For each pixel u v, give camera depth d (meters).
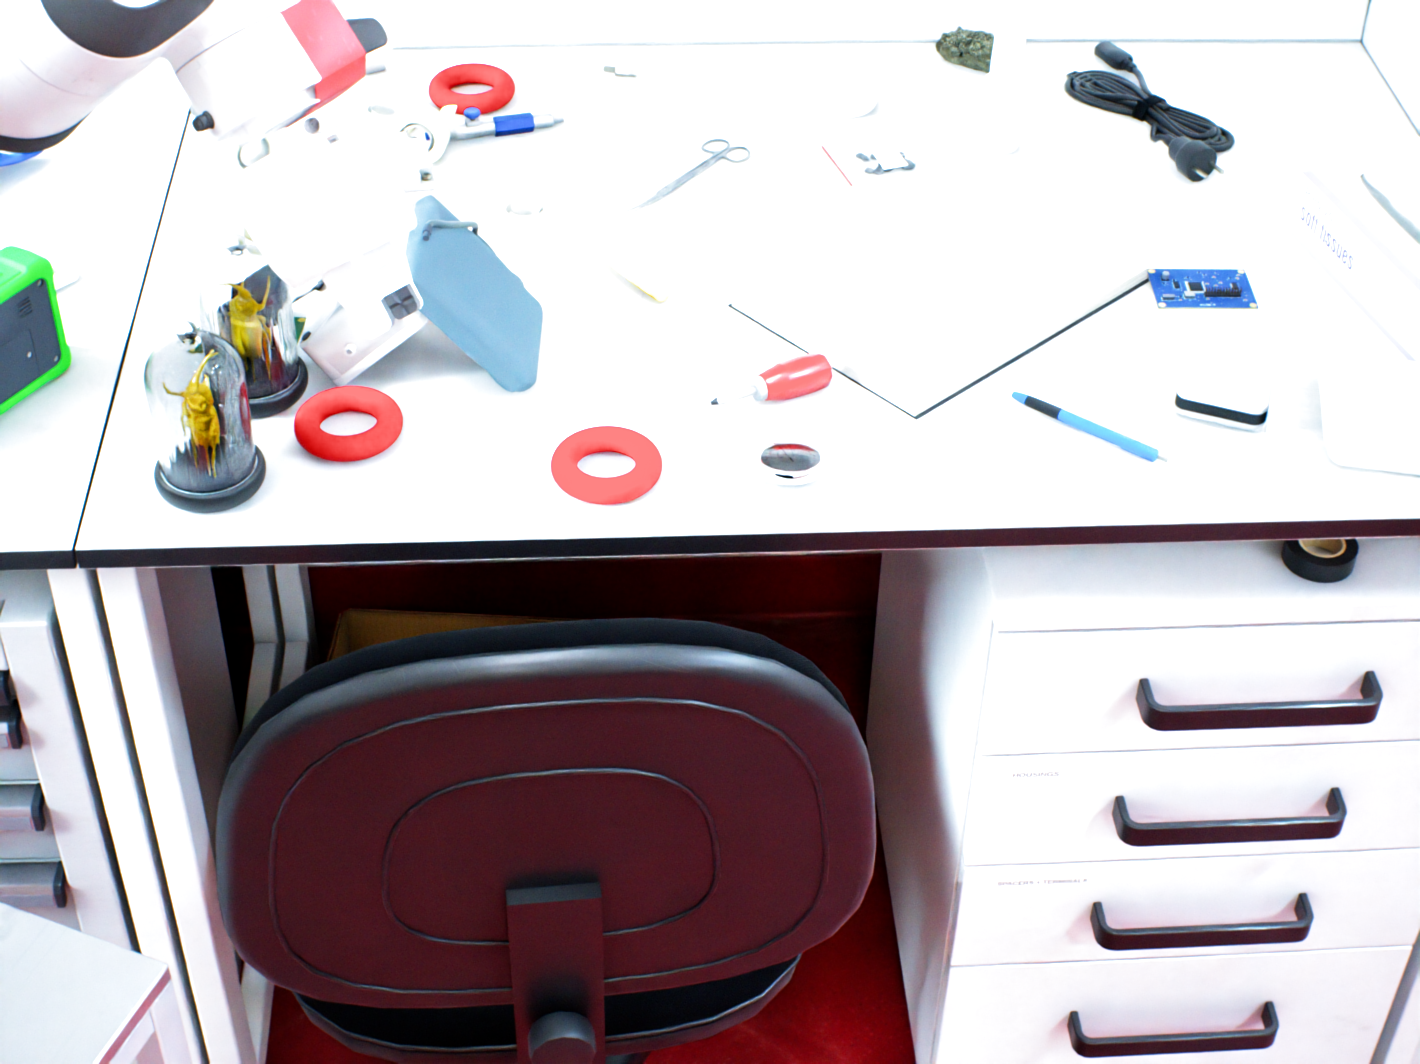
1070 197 1.967
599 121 2.061
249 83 1.242
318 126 1.344
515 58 2.157
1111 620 1.702
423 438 1.674
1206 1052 2.090
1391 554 1.754
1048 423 1.701
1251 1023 2.063
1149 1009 2.038
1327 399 1.695
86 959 1.490
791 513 1.611
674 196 1.956
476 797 1.367
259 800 1.349
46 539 1.575
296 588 2.552
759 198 1.956
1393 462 1.646
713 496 1.625
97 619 1.655
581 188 1.965
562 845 1.413
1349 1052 2.106
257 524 1.592
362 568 2.770
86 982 1.474
